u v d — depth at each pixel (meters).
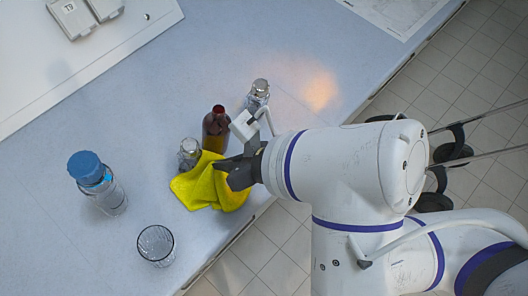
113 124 0.672
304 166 0.327
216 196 0.595
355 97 0.711
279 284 1.415
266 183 0.389
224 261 1.451
